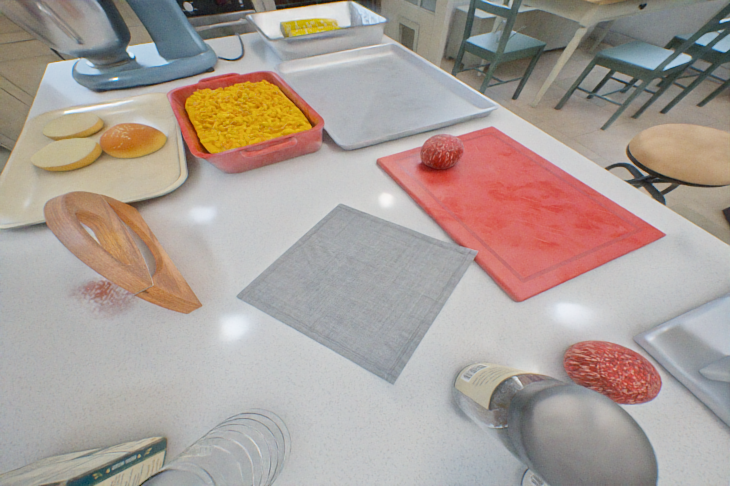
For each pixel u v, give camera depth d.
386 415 0.236
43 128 0.482
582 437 0.124
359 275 0.316
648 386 0.200
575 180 0.383
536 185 0.379
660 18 2.342
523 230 0.334
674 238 0.337
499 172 0.397
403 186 0.388
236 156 0.387
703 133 0.812
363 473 0.214
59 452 0.227
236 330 0.283
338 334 0.277
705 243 0.332
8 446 0.230
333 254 0.334
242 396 0.248
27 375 0.262
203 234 0.359
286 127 0.415
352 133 0.482
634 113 2.001
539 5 1.699
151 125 0.510
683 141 0.792
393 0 1.898
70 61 0.704
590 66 1.726
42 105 0.572
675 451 0.218
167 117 0.523
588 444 0.123
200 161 0.449
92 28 0.514
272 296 0.303
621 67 1.615
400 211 0.374
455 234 0.333
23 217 0.375
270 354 0.268
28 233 0.367
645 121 1.938
